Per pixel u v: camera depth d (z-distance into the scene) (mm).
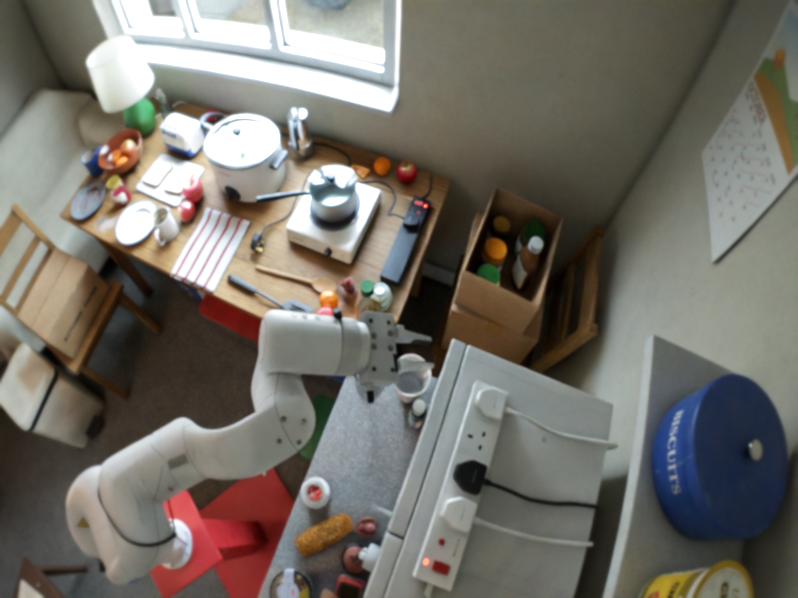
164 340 2016
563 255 1651
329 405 1685
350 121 1536
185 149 1497
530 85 1119
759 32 531
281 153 1357
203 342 2019
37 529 1532
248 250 1367
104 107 1381
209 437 459
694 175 793
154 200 1463
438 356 1607
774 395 399
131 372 1934
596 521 801
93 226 1413
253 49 1460
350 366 551
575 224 1485
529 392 742
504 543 630
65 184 1908
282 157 1349
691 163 818
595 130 1137
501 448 699
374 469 935
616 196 1293
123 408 1851
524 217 1306
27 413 1331
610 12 839
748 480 316
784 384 384
